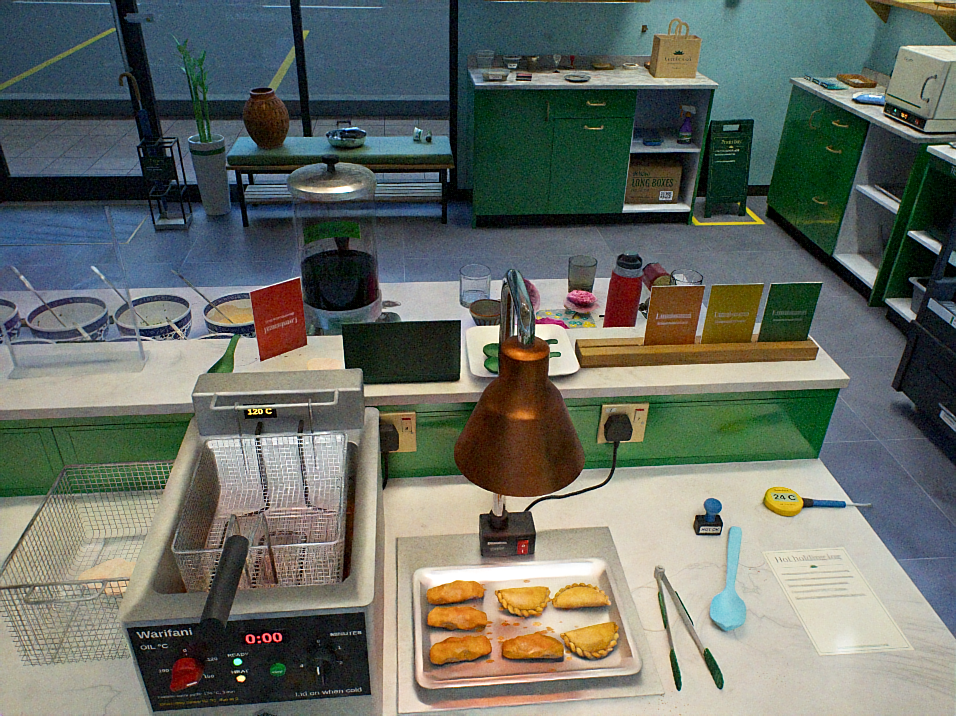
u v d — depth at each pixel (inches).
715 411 57.13
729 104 196.87
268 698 36.95
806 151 175.24
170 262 165.90
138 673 35.23
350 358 52.96
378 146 183.34
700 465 59.63
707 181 192.45
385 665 43.78
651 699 42.31
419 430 55.39
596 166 180.19
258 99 173.80
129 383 53.65
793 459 60.38
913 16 163.63
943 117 137.22
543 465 36.74
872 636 46.23
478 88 167.53
